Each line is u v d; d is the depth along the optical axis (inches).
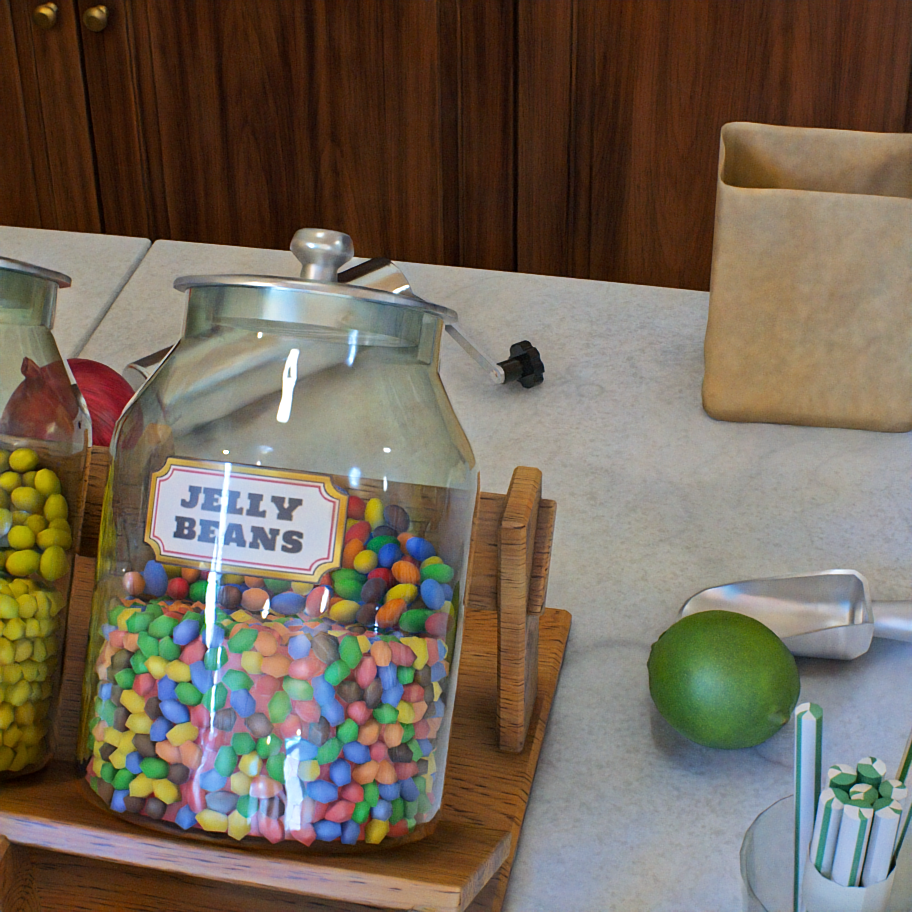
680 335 44.88
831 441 41.28
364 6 86.75
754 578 37.52
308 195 93.40
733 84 85.09
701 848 31.71
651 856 31.59
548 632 35.62
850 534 38.60
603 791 32.86
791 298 39.89
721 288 40.00
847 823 24.41
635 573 37.72
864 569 37.67
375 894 25.94
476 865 27.43
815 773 26.52
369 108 89.84
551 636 35.53
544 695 34.22
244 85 90.53
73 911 30.14
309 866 26.13
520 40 86.02
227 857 26.34
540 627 35.74
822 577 35.91
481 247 92.95
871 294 39.54
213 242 96.23
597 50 85.57
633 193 89.49
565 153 88.93
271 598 29.55
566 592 37.29
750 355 40.83
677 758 33.48
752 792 32.75
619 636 36.19
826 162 41.16
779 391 41.30
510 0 84.96
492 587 31.40
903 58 82.51
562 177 89.72
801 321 40.18
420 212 92.61
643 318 45.52
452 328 43.70
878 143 40.68
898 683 34.92
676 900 30.78
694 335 44.87
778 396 41.36
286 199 93.81
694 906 30.66
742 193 38.53
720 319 40.43
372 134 90.64
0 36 91.72
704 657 32.39
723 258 39.57
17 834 26.91
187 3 88.56
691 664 32.47
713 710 32.25
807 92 84.51
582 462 40.80
